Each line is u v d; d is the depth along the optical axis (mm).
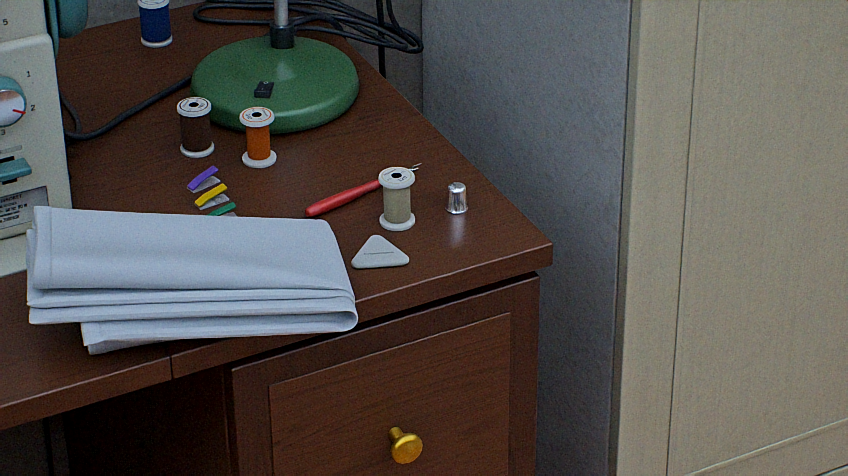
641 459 2060
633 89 1824
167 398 1771
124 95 1871
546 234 2052
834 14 1882
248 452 1632
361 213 1706
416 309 1646
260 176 1755
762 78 1881
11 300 1609
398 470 1714
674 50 1816
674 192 1900
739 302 2013
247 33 1967
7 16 1587
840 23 1891
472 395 1711
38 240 1536
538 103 1994
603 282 1968
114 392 1540
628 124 1848
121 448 1975
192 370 1563
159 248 1565
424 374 1675
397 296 1620
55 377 1527
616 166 1885
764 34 1855
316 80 1835
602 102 1878
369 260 1641
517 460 1775
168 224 1593
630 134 1849
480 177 1751
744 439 2117
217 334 1524
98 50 1942
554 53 1937
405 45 1977
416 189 1736
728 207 1942
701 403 2060
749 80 1874
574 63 1907
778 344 2069
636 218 1895
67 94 1874
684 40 1816
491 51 2057
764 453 2142
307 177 1753
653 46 1803
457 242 1670
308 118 1807
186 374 1563
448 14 2125
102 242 1560
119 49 1943
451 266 1641
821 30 1885
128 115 1833
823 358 2111
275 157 1774
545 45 1949
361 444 1681
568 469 2149
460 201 1698
